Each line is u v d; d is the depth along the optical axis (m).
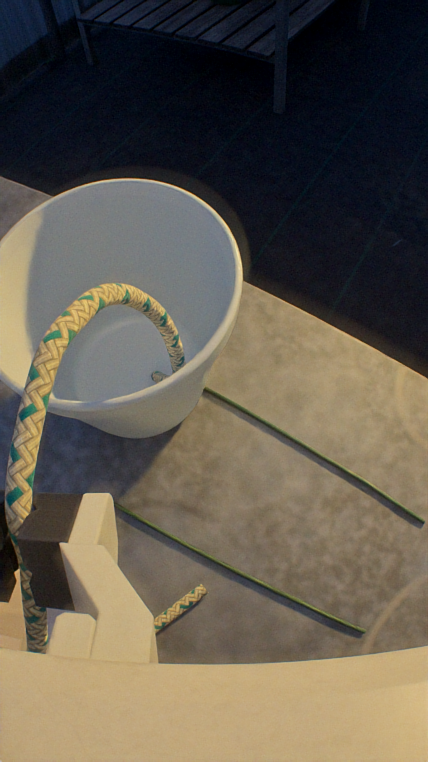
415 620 0.209
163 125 1.579
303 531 0.230
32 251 0.210
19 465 0.093
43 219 0.204
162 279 0.245
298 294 1.293
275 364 0.261
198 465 0.245
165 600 0.222
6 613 0.142
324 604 0.216
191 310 0.247
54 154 1.567
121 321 0.269
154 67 1.737
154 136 1.559
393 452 0.240
